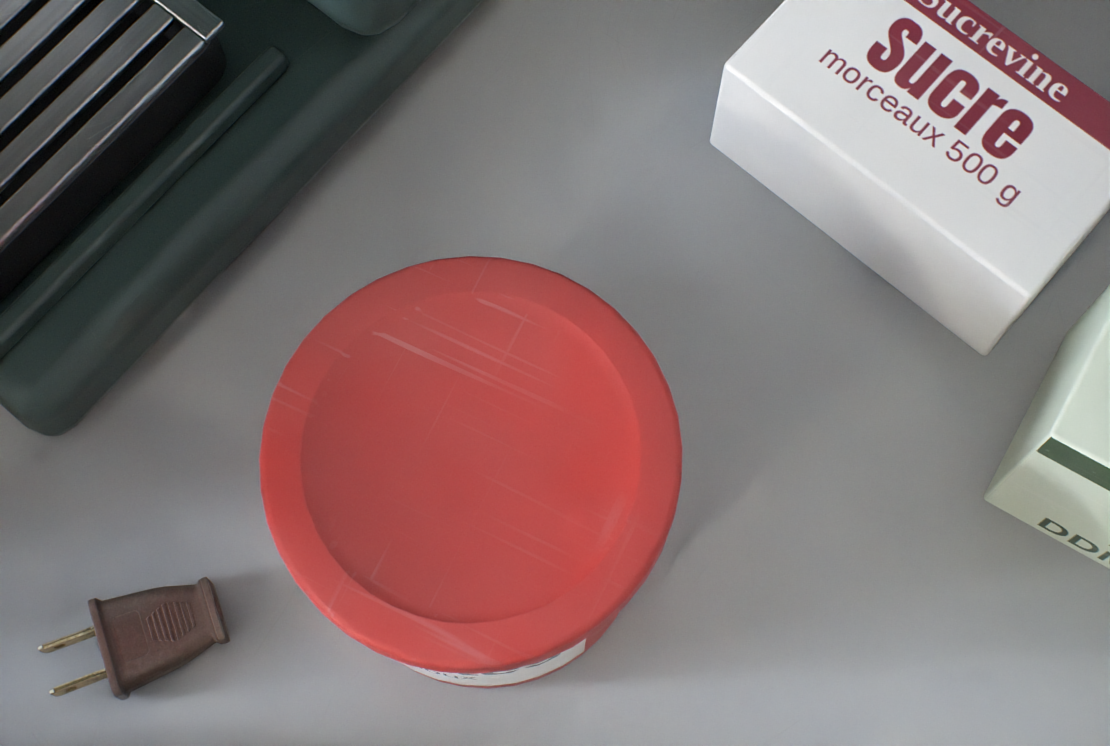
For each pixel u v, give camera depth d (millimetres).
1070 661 444
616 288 482
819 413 468
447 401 378
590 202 491
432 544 367
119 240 449
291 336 477
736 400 470
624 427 376
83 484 463
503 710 440
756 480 462
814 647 445
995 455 464
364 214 490
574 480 372
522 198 492
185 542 457
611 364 379
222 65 458
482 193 492
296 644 447
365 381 380
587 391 379
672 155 496
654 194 492
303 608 450
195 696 442
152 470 464
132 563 455
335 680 443
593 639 432
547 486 371
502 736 438
